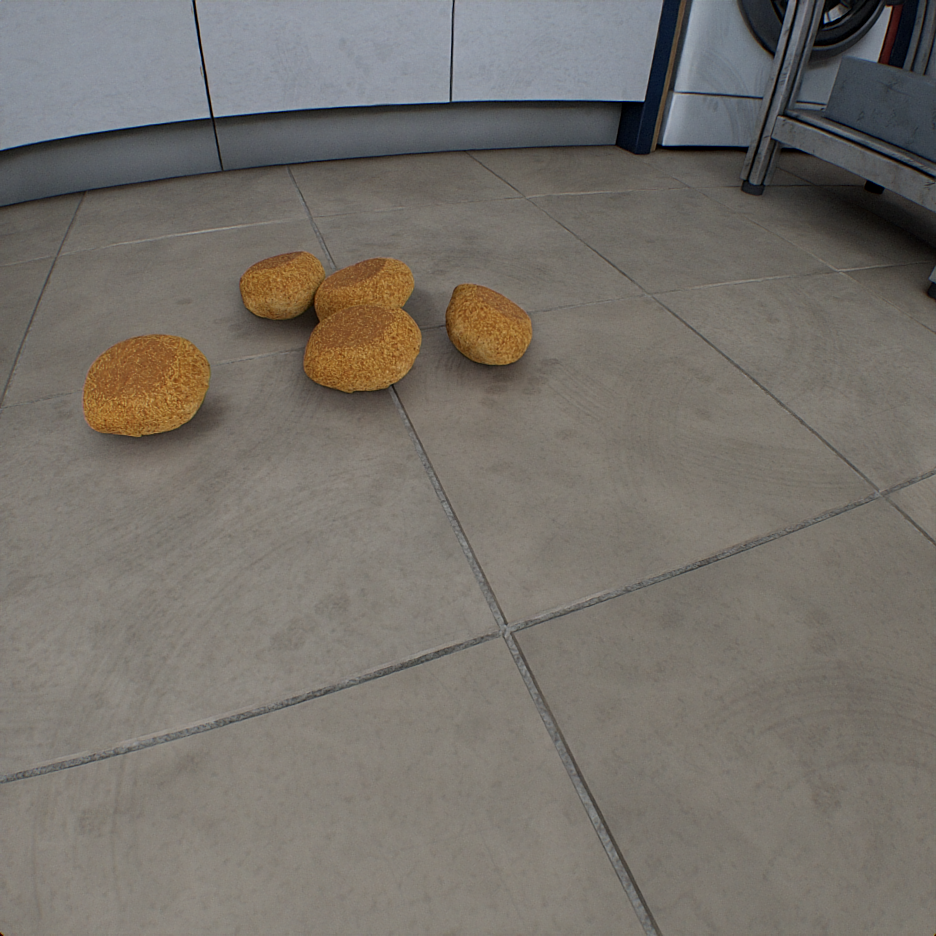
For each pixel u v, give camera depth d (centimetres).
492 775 27.0
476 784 26.6
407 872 23.7
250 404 46.7
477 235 74.6
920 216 99.7
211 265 65.3
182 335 54.0
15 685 28.2
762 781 27.0
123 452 41.9
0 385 47.3
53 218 76.4
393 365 44.4
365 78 84.0
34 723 26.9
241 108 80.4
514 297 62.4
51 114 70.6
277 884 22.9
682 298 64.5
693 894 23.3
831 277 72.6
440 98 90.1
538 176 95.1
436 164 97.4
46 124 71.1
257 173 91.0
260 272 51.2
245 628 32.0
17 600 32.0
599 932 22.2
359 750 27.5
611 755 27.9
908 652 32.4
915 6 104.9
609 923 22.4
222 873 23.0
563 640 32.5
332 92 83.7
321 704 29.1
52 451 41.5
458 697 29.8
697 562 37.3
